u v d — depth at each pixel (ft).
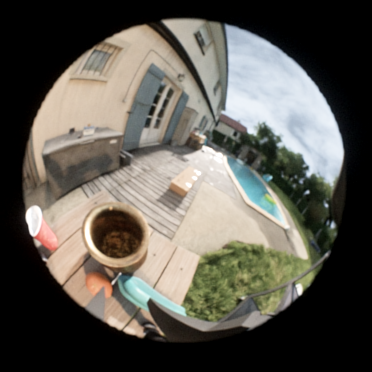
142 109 5.818
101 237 0.561
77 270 0.219
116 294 0.264
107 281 0.280
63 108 1.084
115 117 4.499
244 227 5.103
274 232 5.683
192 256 0.826
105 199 0.921
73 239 0.387
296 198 34.789
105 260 0.260
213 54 5.835
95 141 2.780
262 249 3.761
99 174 3.784
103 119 3.800
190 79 7.787
